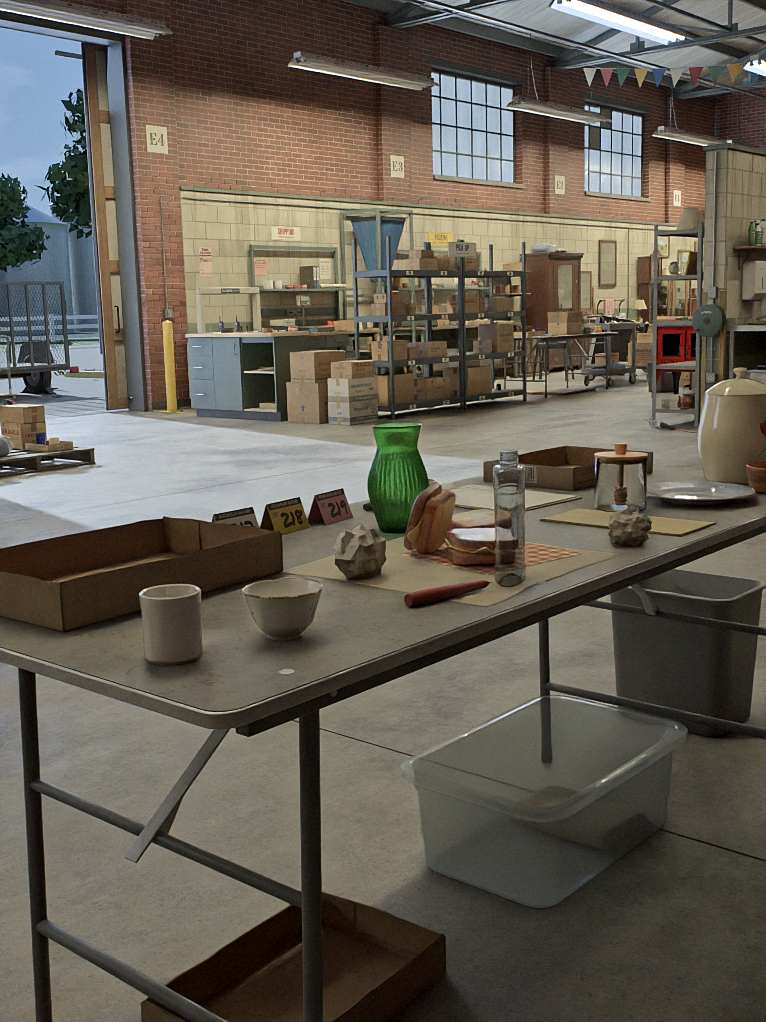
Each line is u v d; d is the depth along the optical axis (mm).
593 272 21013
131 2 13053
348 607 1542
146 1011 1808
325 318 15865
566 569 1724
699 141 20753
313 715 1338
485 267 18527
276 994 1938
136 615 1532
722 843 2440
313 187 15609
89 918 2209
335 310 15948
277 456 9187
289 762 2945
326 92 15632
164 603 1293
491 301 13363
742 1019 1842
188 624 1309
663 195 22927
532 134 19351
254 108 14693
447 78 17793
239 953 1988
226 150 14415
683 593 3271
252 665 1301
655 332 10574
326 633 1421
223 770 2906
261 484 7717
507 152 19139
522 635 4017
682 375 15212
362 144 16256
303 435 10685
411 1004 1907
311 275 15195
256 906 2236
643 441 9484
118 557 1849
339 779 2829
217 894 2286
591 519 2100
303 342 12245
